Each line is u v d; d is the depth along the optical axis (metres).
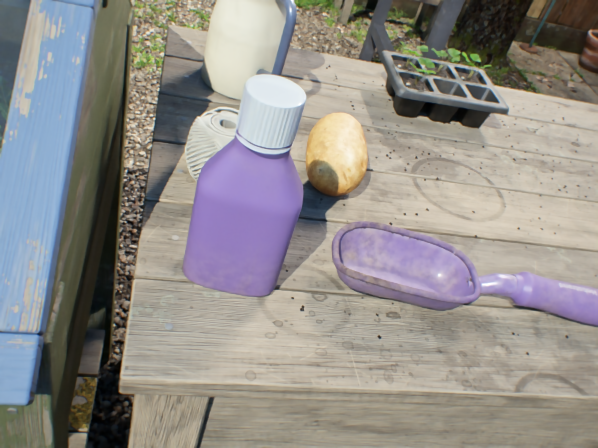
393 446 0.579
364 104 0.818
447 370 0.494
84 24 0.441
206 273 0.481
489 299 0.576
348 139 0.616
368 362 0.480
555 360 0.535
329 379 0.458
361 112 0.798
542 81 3.229
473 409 0.545
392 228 0.553
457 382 0.487
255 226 0.443
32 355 0.372
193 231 0.460
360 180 0.614
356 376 0.466
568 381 0.520
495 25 3.020
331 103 0.796
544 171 0.803
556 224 0.709
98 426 1.172
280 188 0.428
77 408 0.956
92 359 1.028
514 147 0.834
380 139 0.756
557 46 3.701
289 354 0.466
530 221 0.699
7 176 0.397
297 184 0.441
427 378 0.483
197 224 0.452
